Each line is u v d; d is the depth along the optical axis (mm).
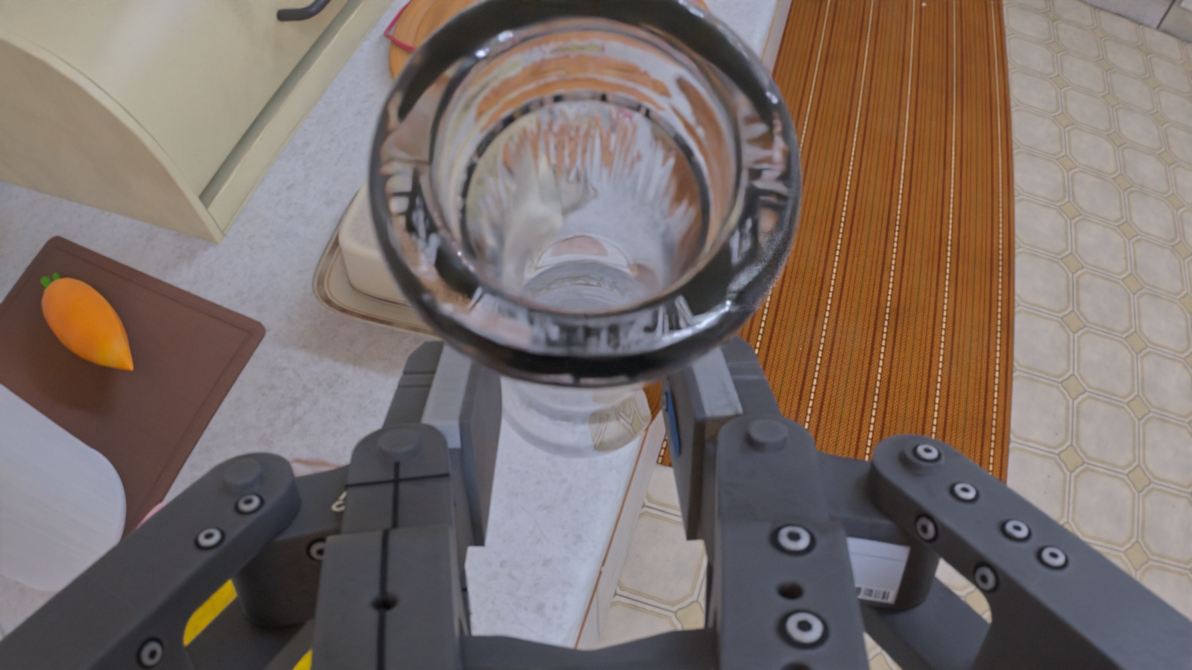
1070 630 64
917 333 1511
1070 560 71
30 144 479
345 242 448
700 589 1280
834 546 69
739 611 62
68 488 357
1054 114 1835
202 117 472
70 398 458
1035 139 1788
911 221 1649
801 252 1609
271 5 506
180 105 453
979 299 1549
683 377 109
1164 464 1361
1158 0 1968
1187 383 1448
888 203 1674
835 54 1919
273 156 551
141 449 441
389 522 80
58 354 474
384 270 450
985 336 1506
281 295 497
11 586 398
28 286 503
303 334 482
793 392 1452
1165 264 1601
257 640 88
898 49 1936
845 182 1703
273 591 87
